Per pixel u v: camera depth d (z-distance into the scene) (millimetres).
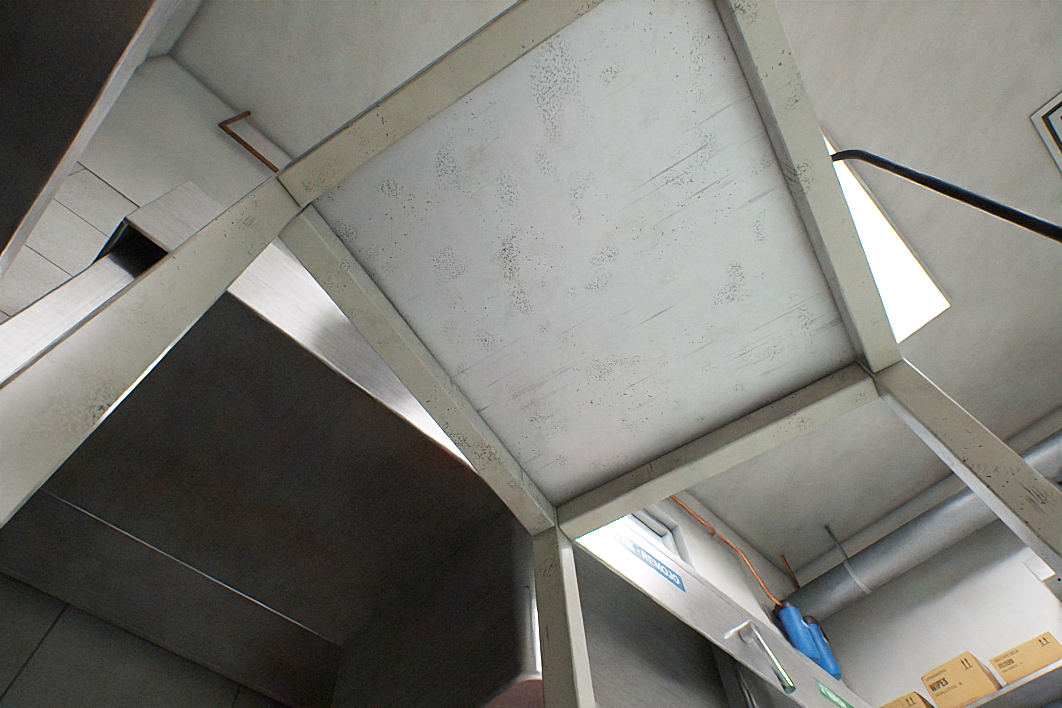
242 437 795
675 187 481
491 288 516
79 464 806
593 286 519
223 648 989
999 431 3523
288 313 627
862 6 2466
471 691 696
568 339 542
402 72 2520
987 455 428
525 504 593
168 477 821
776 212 494
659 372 561
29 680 837
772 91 423
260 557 897
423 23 2438
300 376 755
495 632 727
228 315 713
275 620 962
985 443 435
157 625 958
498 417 579
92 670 897
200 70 2489
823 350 557
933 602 3317
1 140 595
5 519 177
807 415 555
